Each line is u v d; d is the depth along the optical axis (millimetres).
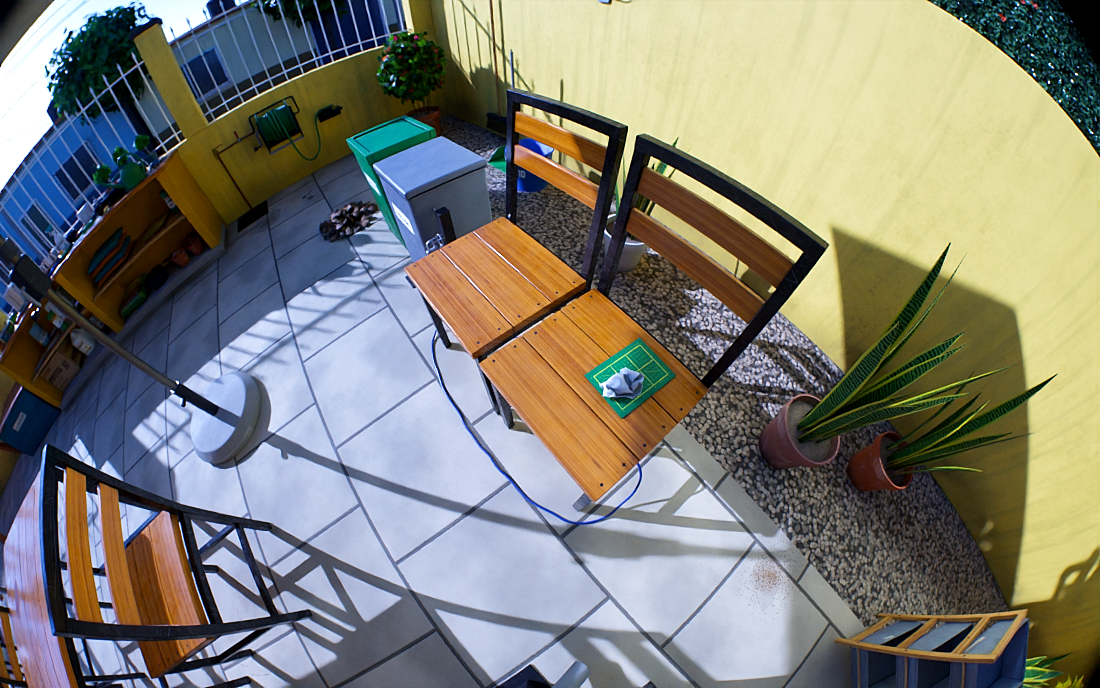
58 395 1042
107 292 1277
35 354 834
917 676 312
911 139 523
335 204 1969
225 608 754
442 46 2086
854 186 796
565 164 2046
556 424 691
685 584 868
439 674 738
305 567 883
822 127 767
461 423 1165
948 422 627
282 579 851
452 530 978
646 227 651
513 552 944
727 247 525
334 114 2065
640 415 697
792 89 762
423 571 908
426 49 1737
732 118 1031
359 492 1032
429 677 731
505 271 918
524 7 1318
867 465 889
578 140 652
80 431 1052
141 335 1467
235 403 1117
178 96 1077
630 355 769
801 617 754
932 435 647
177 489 971
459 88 2345
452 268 930
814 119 772
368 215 1844
